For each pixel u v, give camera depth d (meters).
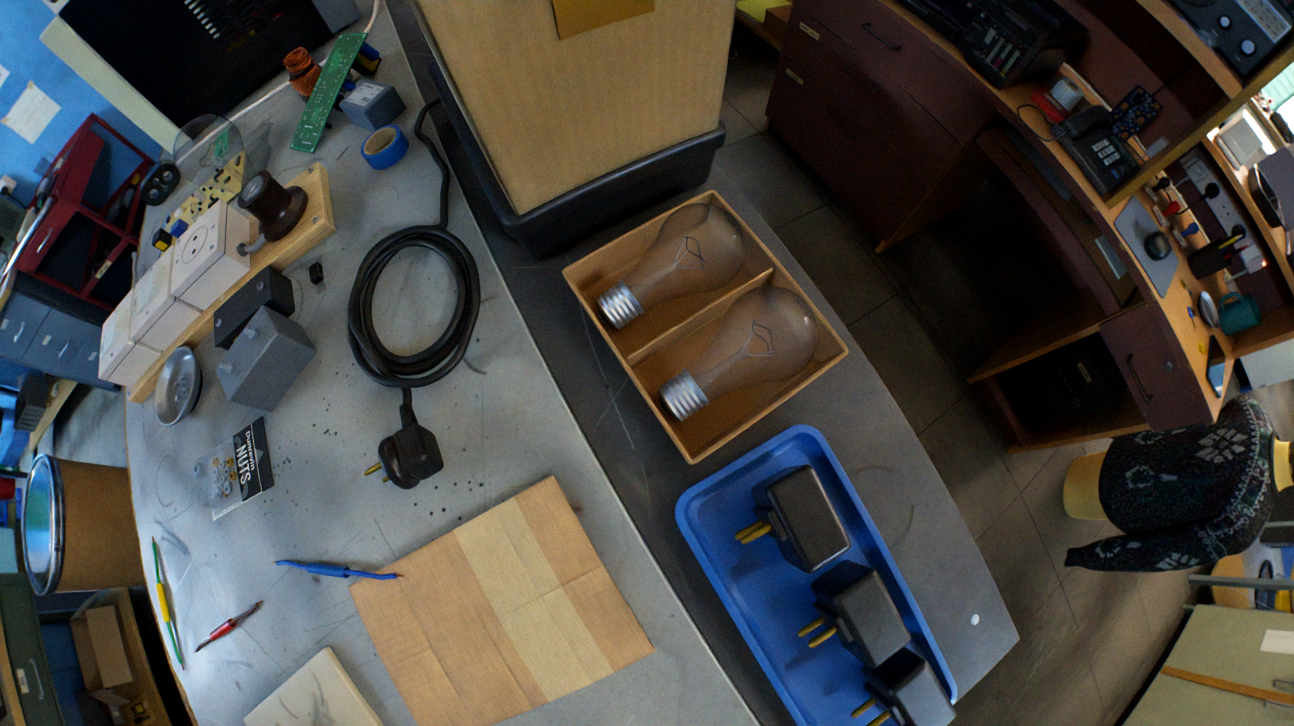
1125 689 0.787
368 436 0.255
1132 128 0.508
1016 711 0.835
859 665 0.216
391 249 0.282
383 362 0.263
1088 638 0.874
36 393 0.925
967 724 0.844
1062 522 0.997
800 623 0.226
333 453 0.252
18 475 0.786
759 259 0.271
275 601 0.221
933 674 0.176
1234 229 0.380
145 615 0.900
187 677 0.194
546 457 0.251
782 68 1.102
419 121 0.328
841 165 1.152
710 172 0.316
